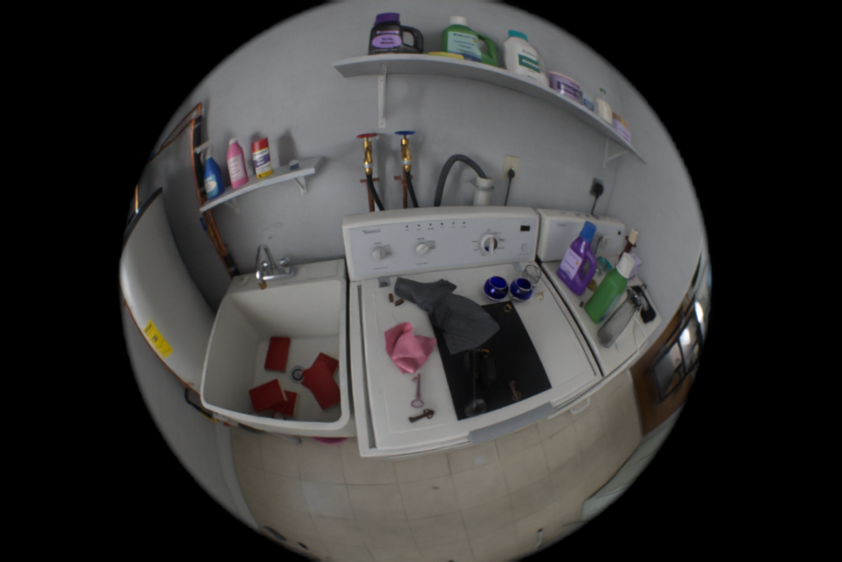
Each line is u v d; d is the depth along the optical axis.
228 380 0.616
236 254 0.822
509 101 0.581
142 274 0.215
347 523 0.625
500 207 0.758
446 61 0.303
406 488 0.886
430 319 0.617
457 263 0.771
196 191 0.498
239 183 0.534
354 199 0.802
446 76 0.506
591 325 0.604
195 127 0.272
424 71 0.450
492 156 0.756
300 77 0.402
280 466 0.860
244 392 0.701
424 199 0.856
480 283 0.718
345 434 0.621
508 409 0.439
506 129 0.673
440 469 0.982
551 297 0.679
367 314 0.630
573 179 0.850
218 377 0.556
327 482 0.858
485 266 0.780
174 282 0.439
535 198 0.917
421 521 0.692
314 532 0.465
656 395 0.868
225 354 0.652
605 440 0.855
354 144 0.652
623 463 0.521
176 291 0.450
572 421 1.086
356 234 0.671
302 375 0.861
